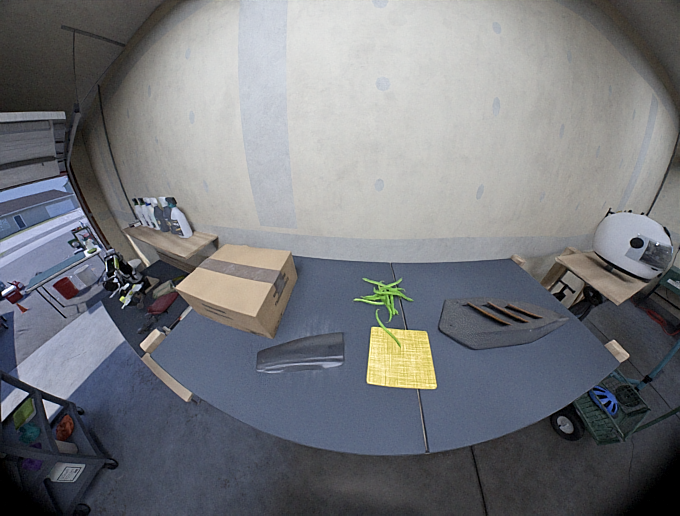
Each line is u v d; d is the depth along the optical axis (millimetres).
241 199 560
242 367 215
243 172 506
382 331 313
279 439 408
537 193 354
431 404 144
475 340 222
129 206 824
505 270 429
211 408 483
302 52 310
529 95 232
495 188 391
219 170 516
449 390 158
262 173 497
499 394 114
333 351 266
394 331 309
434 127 358
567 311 181
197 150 489
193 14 223
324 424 134
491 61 227
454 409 123
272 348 261
